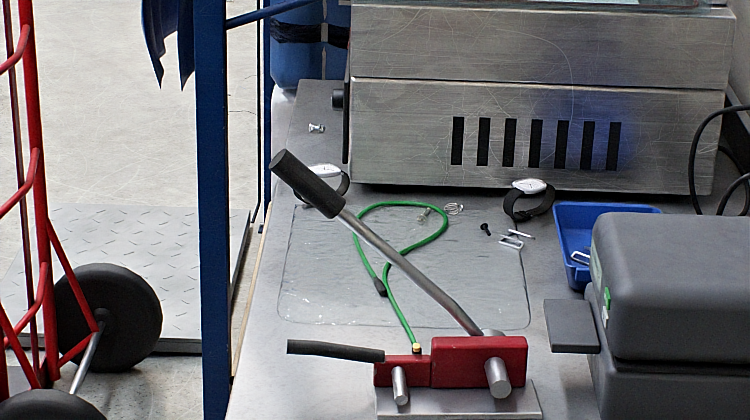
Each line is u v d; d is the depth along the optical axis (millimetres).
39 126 2885
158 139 4475
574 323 1498
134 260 3593
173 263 3585
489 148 1924
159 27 2720
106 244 3672
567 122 1905
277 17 3081
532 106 1897
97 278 3082
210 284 2588
